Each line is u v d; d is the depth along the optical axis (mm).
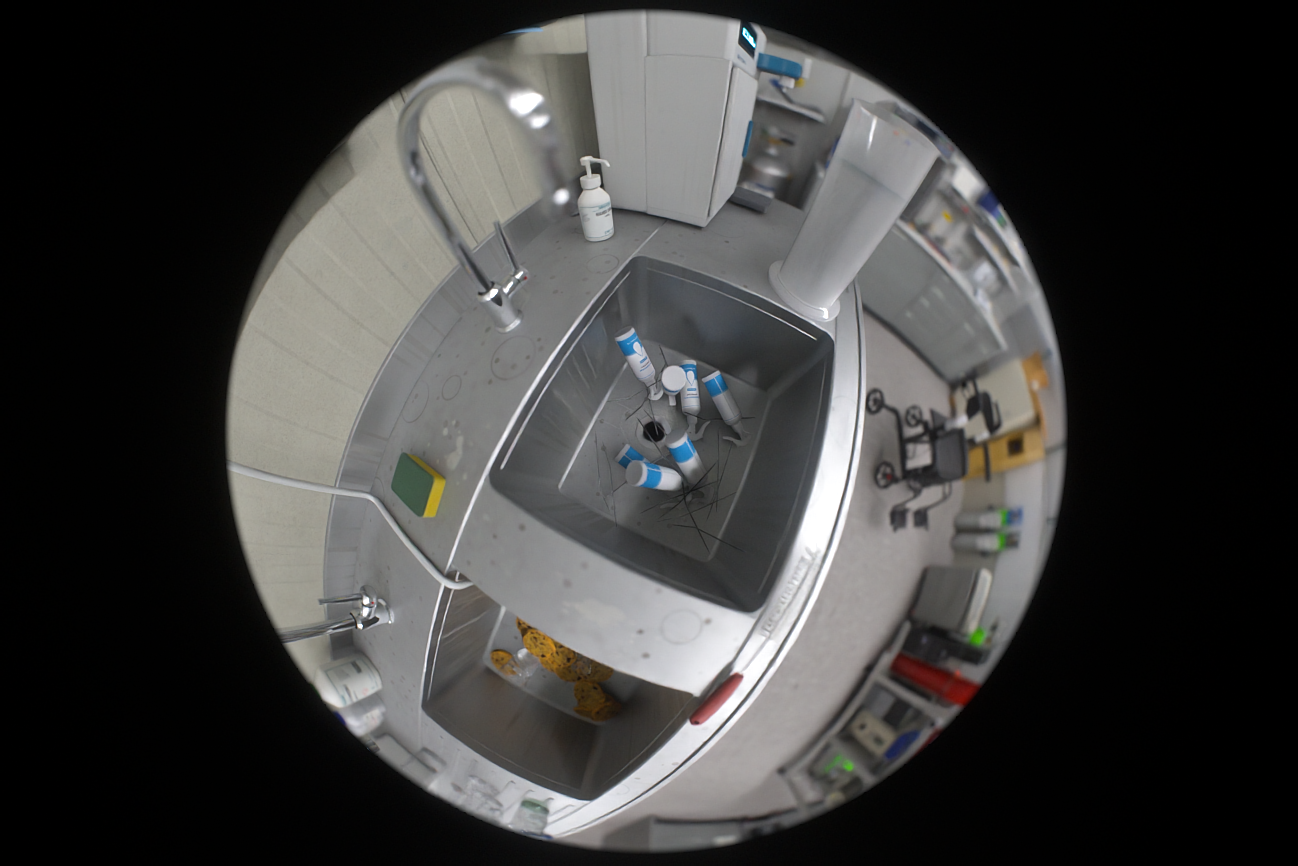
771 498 378
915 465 1138
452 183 187
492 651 420
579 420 524
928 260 695
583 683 401
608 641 228
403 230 171
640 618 237
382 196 102
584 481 557
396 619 209
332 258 89
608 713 355
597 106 184
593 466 566
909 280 937
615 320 463
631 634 231
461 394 316
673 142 241
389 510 264
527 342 336
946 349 1059
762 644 207
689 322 513
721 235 410
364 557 235
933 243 625
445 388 320
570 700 390
